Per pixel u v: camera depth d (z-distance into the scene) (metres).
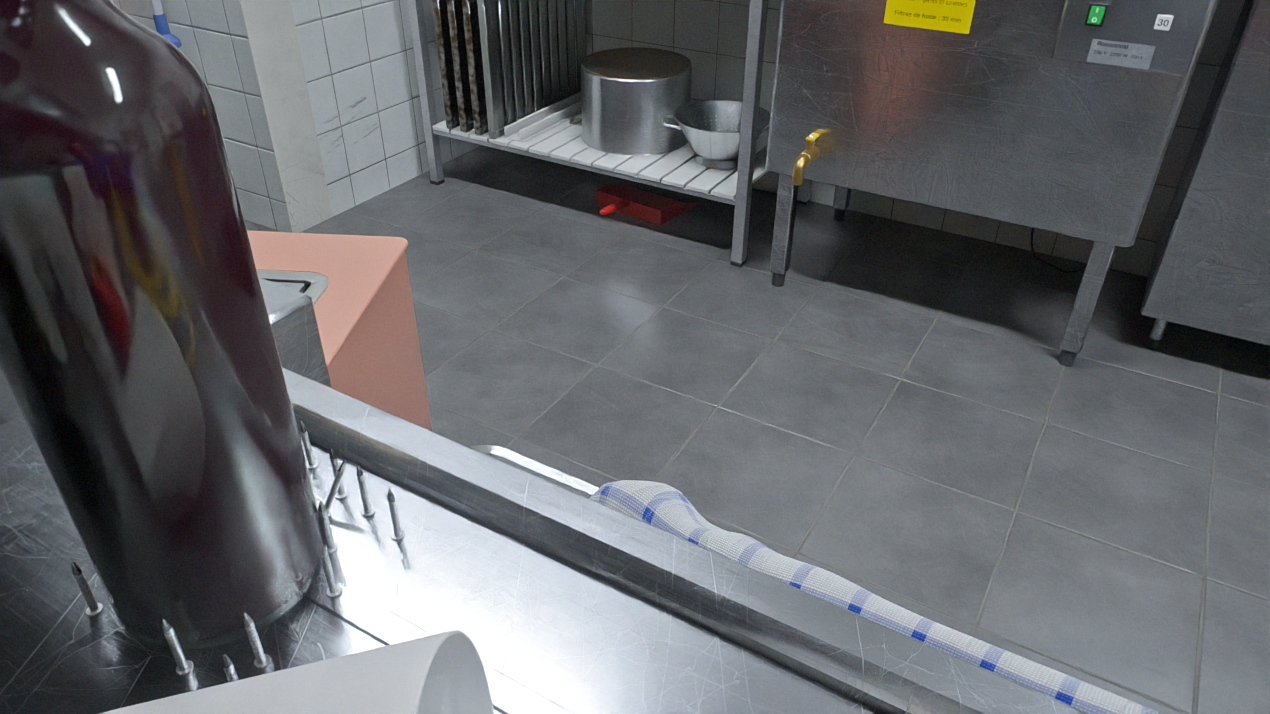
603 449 1.753
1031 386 1.934
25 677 0.306
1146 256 2.327
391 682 0.209
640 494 0.430
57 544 0.357
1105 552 1.527
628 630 0.322
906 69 1.842
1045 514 1.604
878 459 1.730
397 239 1.397
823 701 0.298
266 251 1.361
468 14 2.467
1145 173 1.703
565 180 2.890
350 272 1.305
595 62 2.540
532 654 0.313
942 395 1.906
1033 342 2.082
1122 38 1.559
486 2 2.430
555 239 2.530
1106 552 1.527
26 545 0.357
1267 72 1.663
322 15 2.420
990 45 1.738
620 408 1.865
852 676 0.298
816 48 1.920
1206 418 1.841
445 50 2.581
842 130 1.976
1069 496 1.643
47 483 0.388
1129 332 2.119
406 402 1.451
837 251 2.470
